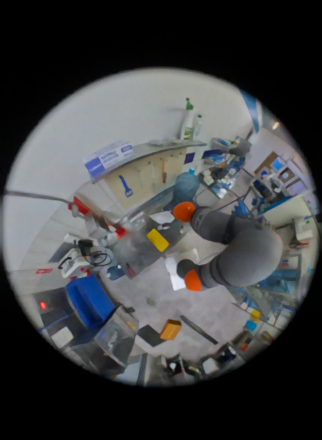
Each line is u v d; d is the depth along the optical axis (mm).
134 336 678
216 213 242
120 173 428
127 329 728
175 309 1193
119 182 477
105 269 1467
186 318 1160
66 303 570
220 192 1139
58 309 395
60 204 268
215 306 1149
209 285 279
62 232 370
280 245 72
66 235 405
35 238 200
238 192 2347
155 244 843
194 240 1709
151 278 1442
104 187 434
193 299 1260
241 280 99
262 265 74
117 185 485
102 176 236
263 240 90
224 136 613
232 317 958
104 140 220
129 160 259
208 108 230
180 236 878
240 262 107
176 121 295
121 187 522
